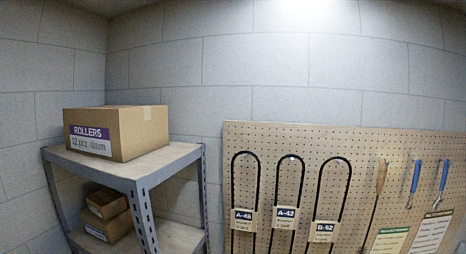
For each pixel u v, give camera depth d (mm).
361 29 575
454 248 517
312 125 649
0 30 307
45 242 490
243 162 727
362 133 607
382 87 584
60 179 633
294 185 690
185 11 728
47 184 563
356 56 595
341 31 596
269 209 726
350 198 641
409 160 566
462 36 439
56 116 622
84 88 764
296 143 670
